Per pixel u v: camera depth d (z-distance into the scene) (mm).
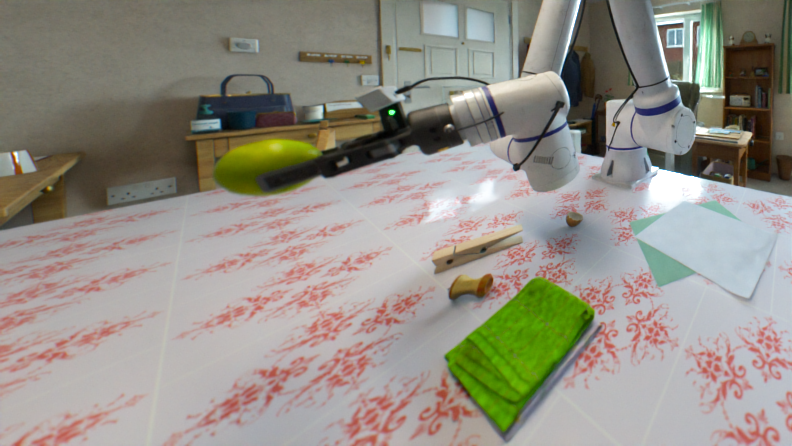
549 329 340
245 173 256
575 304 367
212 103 1302
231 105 1346
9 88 1017
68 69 1100
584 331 349
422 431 254
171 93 1285
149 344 334
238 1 1437
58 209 1052
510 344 320
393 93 343
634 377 301
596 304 398
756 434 253
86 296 405
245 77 1460
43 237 551
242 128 1326
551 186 466
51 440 245
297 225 602
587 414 267
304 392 284
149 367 307
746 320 373
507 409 263
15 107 1026
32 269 460
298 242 541
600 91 3927
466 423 260
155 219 623
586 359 320
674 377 301
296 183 273
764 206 709
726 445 246
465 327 359
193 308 386
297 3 1610
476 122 374
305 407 271
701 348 334
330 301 399
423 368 308
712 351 330
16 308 383
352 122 1633
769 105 2565
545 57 577
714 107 3077
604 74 3879
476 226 604
